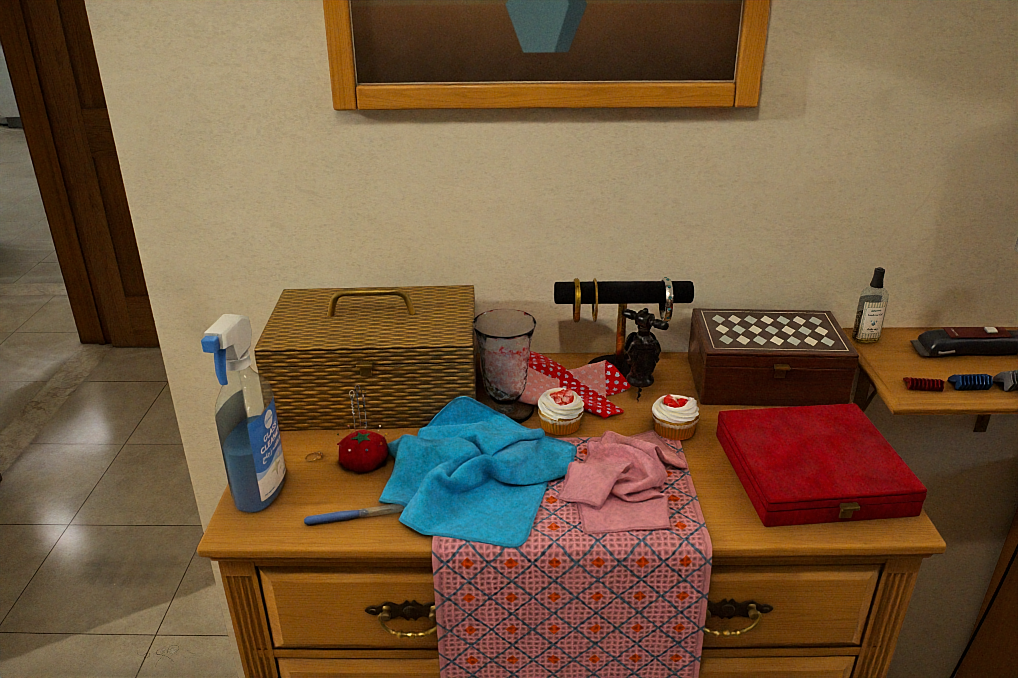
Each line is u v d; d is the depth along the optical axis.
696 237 1.314
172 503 2.609
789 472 1.037
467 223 1.306
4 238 4.719
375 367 1.160
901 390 1.209
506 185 1.277
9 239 4.703
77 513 2.567
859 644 1.088
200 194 1.287
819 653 1.089
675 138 1.241
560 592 1.005
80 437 2.936
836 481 1.020
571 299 1.266
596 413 1.227
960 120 1.223
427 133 1.240
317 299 1.279
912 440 1.493
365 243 1.323
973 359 1.287
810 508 1.003
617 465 1.061
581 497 1.037
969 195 1.278
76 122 3.073
